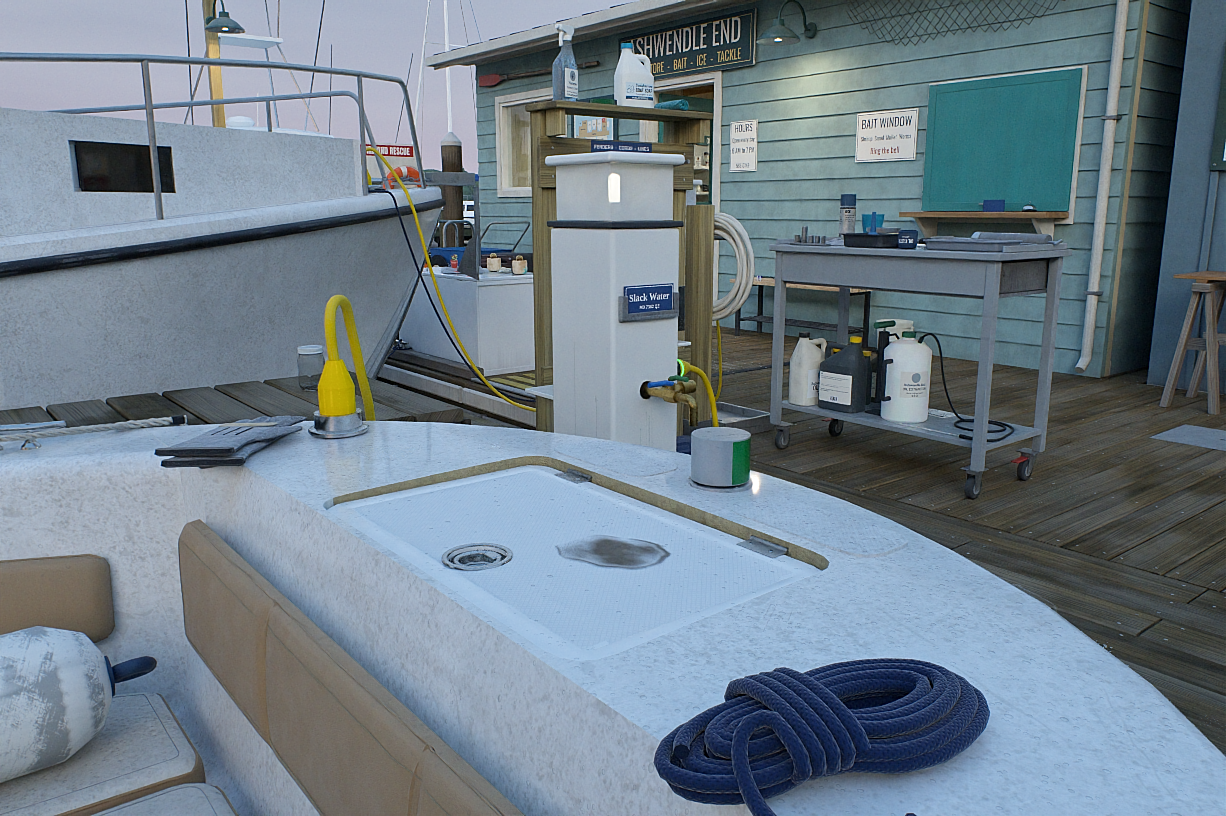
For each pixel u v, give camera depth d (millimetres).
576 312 2318
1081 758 576
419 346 6191
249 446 1288
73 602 1272
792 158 7179
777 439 3900
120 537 1327
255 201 3579
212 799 1050
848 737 539
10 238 2639
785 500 1062
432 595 834
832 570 863
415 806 717
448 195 11686
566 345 2370
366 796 774
